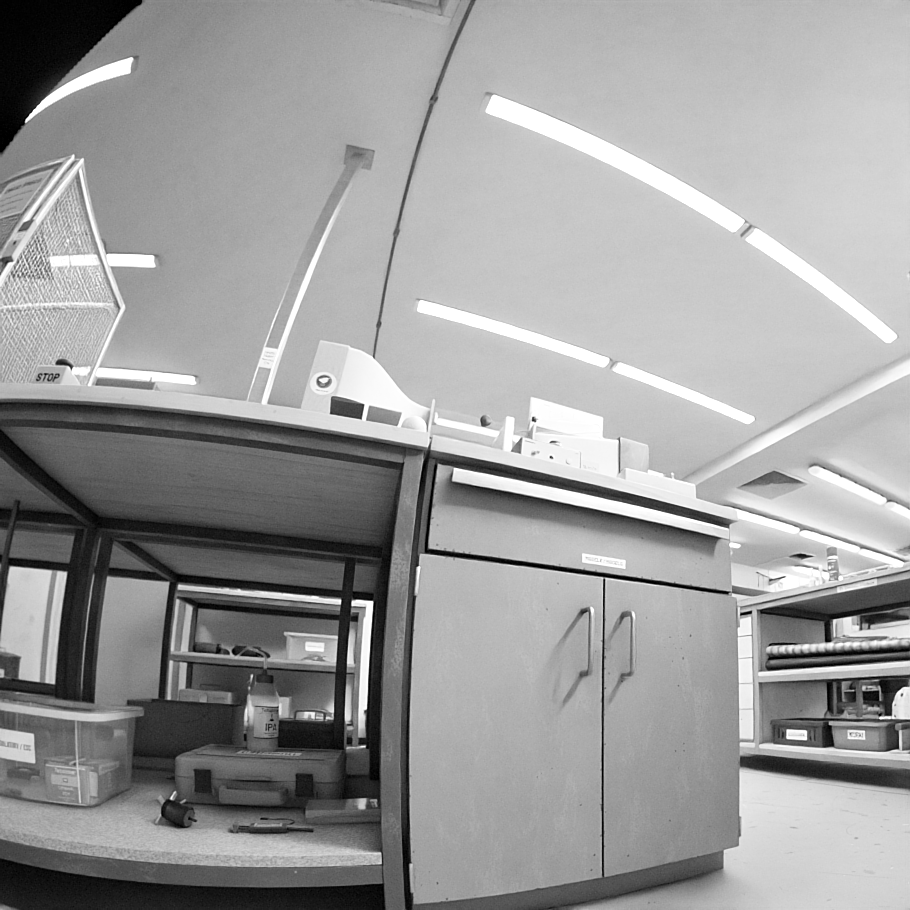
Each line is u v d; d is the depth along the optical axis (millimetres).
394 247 1781
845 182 1510
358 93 1033
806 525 5745
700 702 977
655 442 3848
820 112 1215
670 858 891
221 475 737
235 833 592
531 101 1208
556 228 1822
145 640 2362
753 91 1167
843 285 2101
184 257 1489
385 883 618
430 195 1566
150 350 2017
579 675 842
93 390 432
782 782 2036
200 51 568
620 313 2398
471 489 780
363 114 1126
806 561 7349
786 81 1111
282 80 868
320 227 1211
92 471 615
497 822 730
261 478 773
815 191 1578
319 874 570
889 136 1257
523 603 804
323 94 990
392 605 684
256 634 2744
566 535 866
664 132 1362
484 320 2369
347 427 659
